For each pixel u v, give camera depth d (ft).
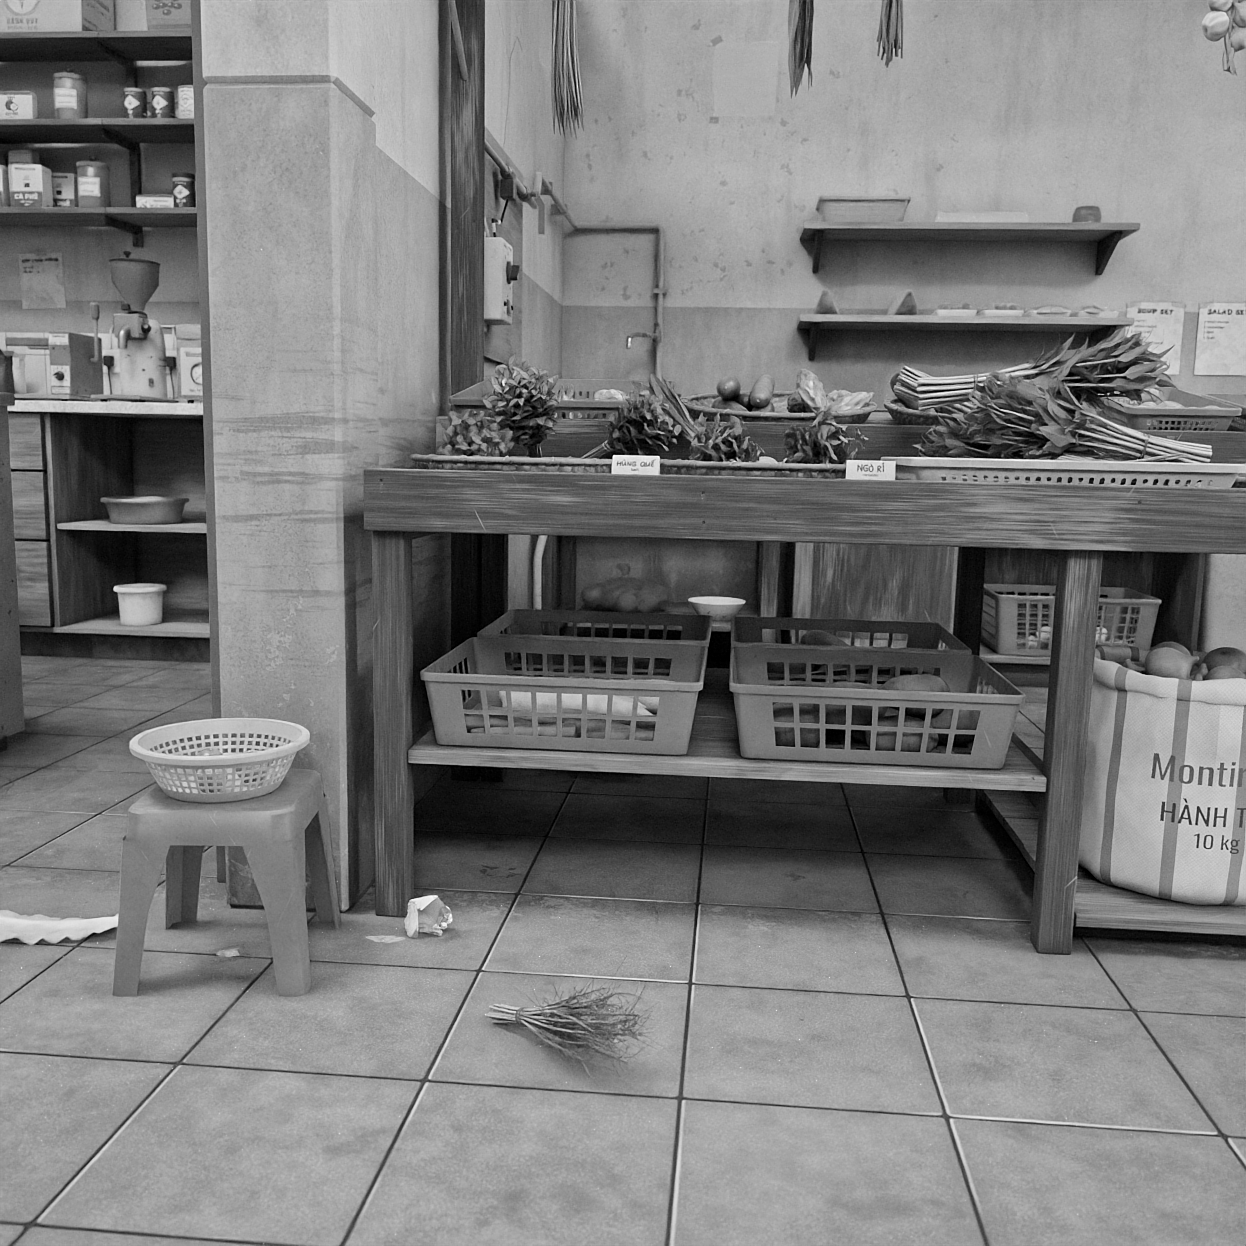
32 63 14.076
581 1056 4.757
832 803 8.311
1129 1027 5.103
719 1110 4.386
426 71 7.712
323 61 5.544
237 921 6.032
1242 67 12.880
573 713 6.405
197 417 13.797
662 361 13.894
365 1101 4.397
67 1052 4.703
